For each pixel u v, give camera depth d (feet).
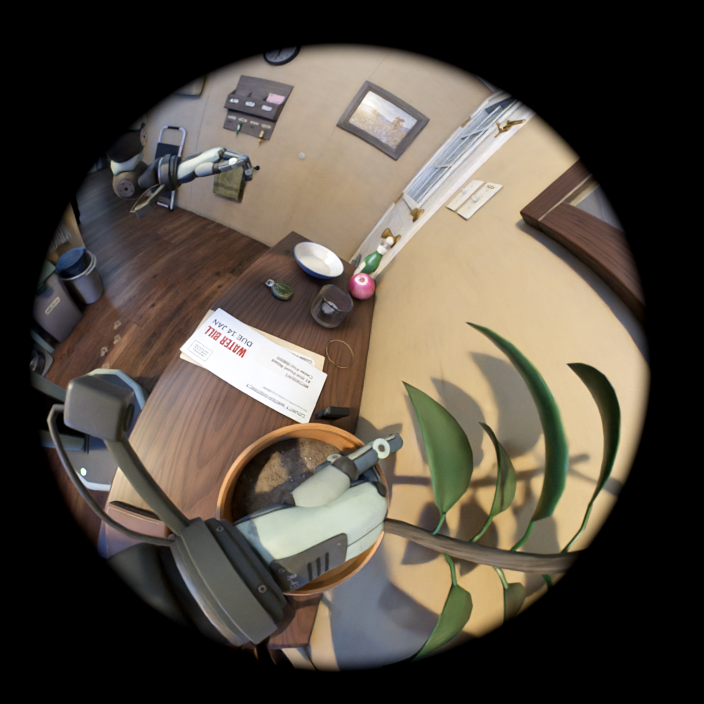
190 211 4.248
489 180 0.783
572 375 0.268
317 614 0.444
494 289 0.618
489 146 0.765
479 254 0.756
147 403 0.585
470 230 0.875
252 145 2.750
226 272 4.088
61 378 1.131
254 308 1.111
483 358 0.577
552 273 0.372
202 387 0.768
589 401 0.206
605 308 0.192
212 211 4.331
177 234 3.680
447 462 0.290
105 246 2.234
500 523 0.271
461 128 1.680
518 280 0.511
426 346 0.907
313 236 4.902
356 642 0.230
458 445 0.321
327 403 1.087
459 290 0.825
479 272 0.727
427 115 1.773
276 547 0.173
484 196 0.787
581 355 0.253
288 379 1.009
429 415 0.364
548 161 0.310
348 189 3.658
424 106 1.613
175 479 0.526
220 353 0.868
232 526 0.184
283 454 0.505
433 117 1.771
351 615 0.353
